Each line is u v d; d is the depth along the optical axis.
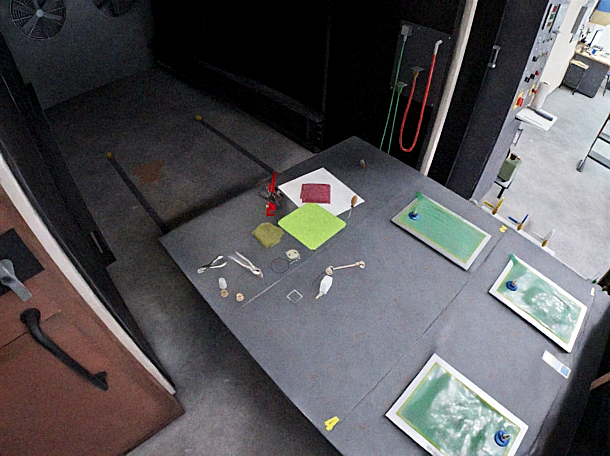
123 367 1.072
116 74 4.674
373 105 2.479
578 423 1.007
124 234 2.499
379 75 2.293
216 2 3.229
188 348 1.894
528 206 2.854
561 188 3.085
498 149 2.176
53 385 0.873
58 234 0.830
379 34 2.105
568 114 4.495
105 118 3.837
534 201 2.909
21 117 1.321
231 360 1.857
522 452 0.968
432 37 1.837
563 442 0.975
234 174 3.034
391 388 1.159
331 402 1.125
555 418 1.039
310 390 1.154
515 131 2.319
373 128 2.599
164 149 3.318
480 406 1.078
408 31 1.892
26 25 3.423
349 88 2.568
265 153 3.274
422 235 1.661
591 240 2.572
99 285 1.193
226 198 2.805
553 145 3.713
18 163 0.708
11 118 0.929
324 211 1.789
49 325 0.759
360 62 2.354
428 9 1.755
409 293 1.446
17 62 3.532
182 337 1.941
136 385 1.191
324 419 1.083
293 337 1.297
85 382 0.973
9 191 0.634
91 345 0.912
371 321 1.351
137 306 2.070
